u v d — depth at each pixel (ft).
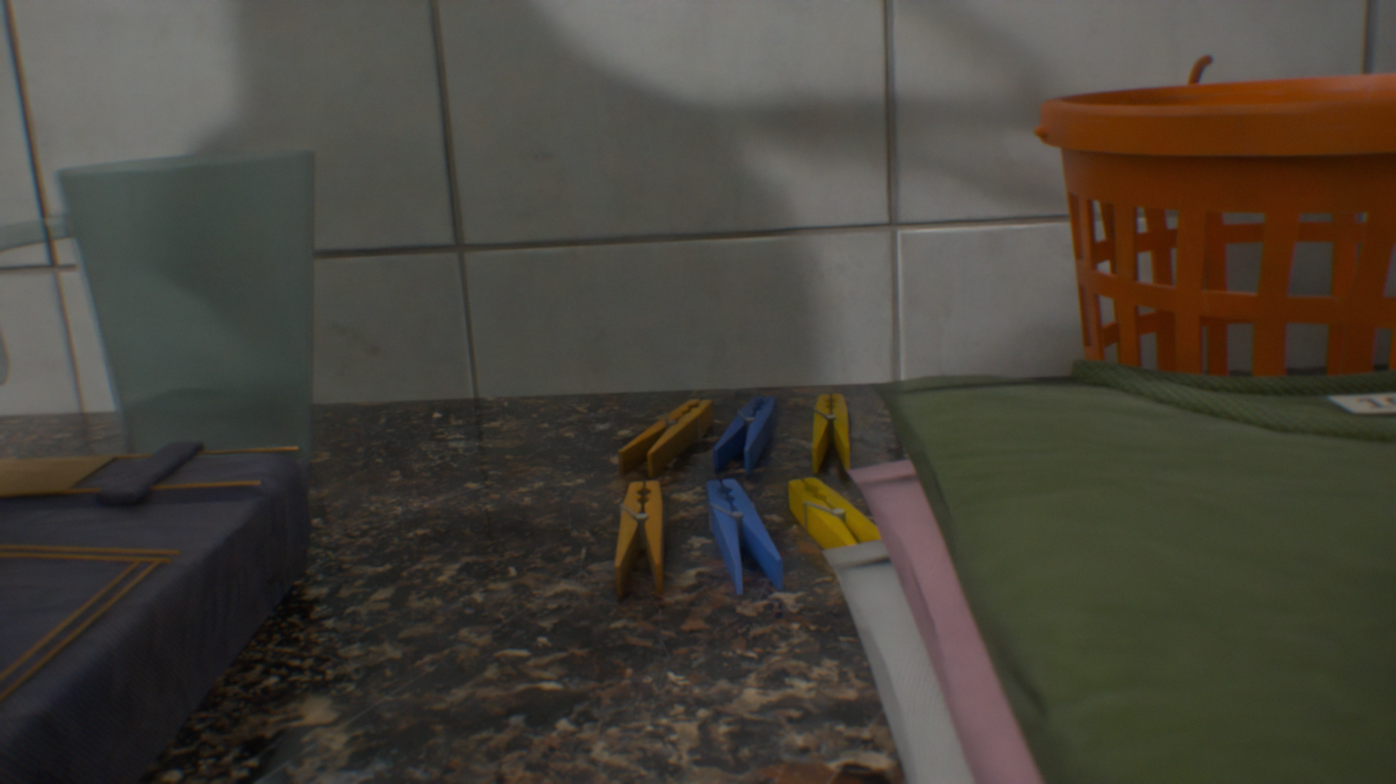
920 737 0.689
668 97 1.829
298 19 1.858
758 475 1.508
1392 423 0.820
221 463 1.245
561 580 1.235
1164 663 0.470
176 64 1.890
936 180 1.829
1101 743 0.424
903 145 1.822
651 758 0.908
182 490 1.179
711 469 1.541
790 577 1.208
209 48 1.880
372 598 1.221
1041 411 0.844
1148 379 0.957
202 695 1.037
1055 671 0.469
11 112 1.931
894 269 1.873
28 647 0.882
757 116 1.832
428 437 1.756
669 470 1.547
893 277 1.876
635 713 0.973
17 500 1.185
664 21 1.811
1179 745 0.409
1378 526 0.645
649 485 1.399
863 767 0.880
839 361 1.908
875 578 0.911
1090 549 0.591
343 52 1.863
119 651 0.890
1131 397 0.916
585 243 1.906
